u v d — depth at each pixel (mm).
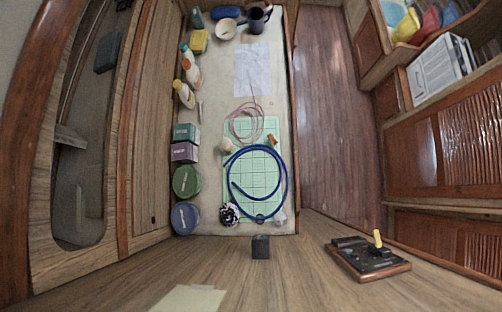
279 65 759
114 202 378
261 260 449
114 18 472
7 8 74
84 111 442
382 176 1488
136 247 448
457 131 665
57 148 426
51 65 151
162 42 612
